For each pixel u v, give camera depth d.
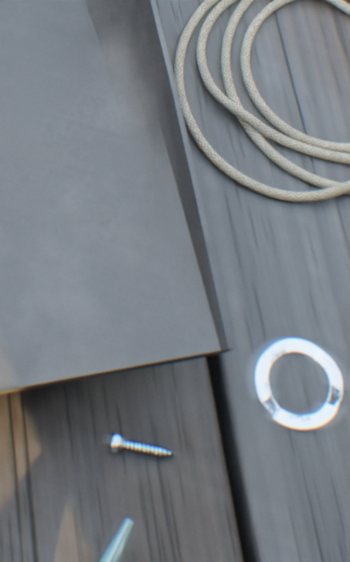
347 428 0.511
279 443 0.504
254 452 0.500
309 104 0.599
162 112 0.519
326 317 0.537
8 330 0.464
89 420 0.499
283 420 0.509
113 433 0.491
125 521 0.460
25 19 0.575
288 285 0.544
